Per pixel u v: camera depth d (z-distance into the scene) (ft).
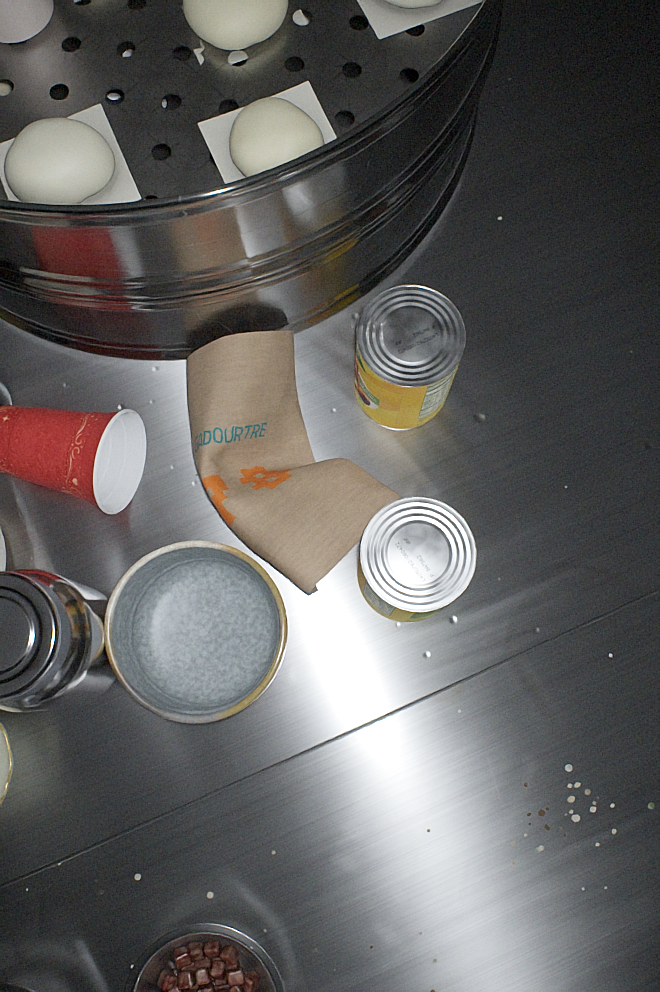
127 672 1.923
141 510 2.190
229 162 1.859
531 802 2.025
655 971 1.938
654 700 2.073
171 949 1.904
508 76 2.459
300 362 2.272
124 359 2.280
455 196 2.375
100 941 1.967
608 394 2.244
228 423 2.030
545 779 2.036
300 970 1.949
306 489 2.028
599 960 1.946
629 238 2.342
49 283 1.850
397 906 1.978
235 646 2.072
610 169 2.389
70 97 1.902
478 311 2.298
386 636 2.114
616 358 2.266
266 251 1.796
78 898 1.988
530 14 2.506
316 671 2.098
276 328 2.171
